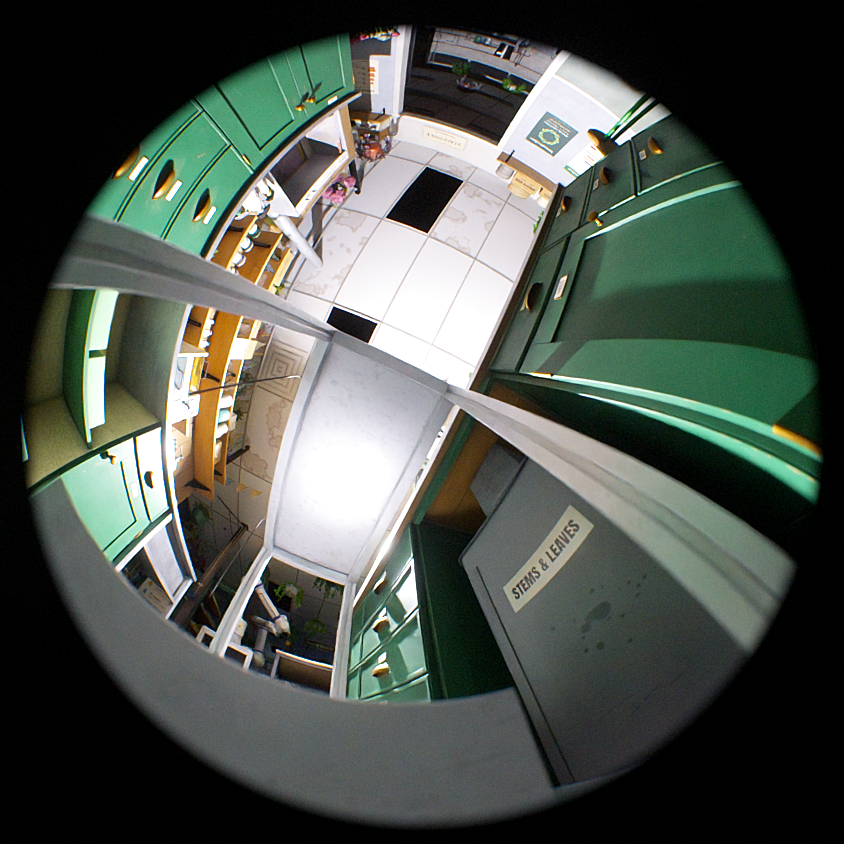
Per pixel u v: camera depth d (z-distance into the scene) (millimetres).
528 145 989
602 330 251
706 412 93
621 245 210
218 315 1063
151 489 465
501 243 2102
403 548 668
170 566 568
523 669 192
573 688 110
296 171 676
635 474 95
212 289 122
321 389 604
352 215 1828
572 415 500
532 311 473
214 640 250
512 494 439
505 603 311
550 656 176
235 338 1155
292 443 598
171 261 59
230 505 2612
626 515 90
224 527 2701
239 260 837
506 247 2121
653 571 130
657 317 154
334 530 735
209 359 1136
